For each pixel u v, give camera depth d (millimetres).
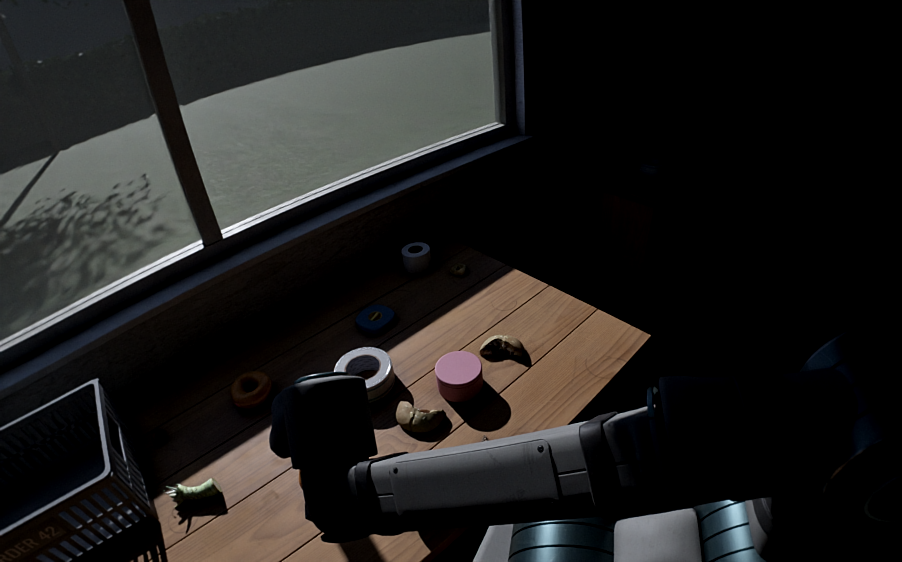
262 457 861
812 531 240
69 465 826
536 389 964
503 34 1501
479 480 292
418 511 312
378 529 331
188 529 723
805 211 2877
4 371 813
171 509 756
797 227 2927
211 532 721
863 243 2613
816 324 2100
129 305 989
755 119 3273
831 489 206
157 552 681
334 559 684
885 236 2466
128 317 948
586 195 1881
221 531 724
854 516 205
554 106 1776
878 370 200
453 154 1571
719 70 2995
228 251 1141
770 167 3358
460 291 1271
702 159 1971
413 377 1021
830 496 210
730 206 3236
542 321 1142
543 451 274
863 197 2698
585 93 1870
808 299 2272
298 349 1123
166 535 710
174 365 1089
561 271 2202
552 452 271
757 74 3079
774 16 2748
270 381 1005
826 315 2146
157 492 786
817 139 2943
